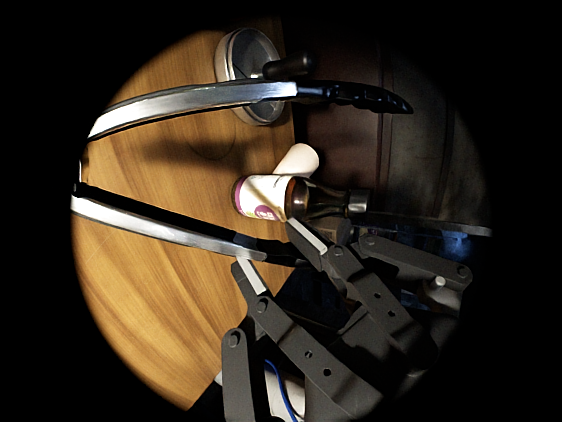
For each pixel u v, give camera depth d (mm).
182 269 193
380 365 61
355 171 655
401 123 581
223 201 232
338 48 491
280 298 1587
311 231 121
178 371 196
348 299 95
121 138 127
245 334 79
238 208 234
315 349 66
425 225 695
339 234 1844
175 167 172
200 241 89
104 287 128
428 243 2122
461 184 566
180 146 173
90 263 118
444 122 510
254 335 82
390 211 743
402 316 67
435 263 83
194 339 215
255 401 62
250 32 197
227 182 233
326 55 518
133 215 72
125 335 143
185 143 177
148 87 134
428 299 82
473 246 2109
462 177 555
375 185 645
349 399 50
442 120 511
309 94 80
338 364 60
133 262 148
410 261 87
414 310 73
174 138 166
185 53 153
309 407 57
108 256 130
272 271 364
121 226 71
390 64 473
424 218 688
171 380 187
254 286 96
